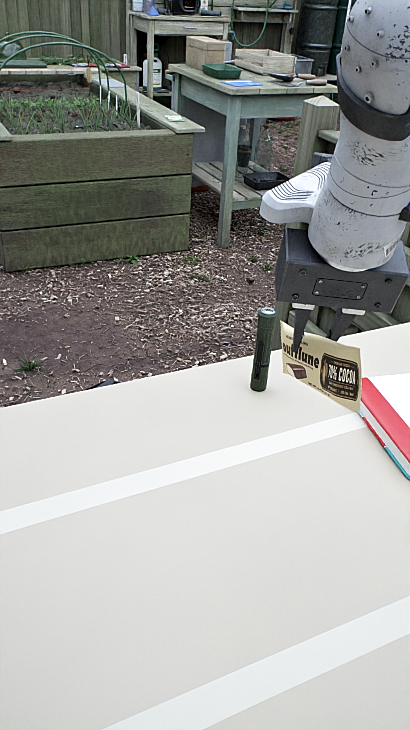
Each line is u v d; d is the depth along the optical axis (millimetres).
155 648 598
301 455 848
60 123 3140
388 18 363
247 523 738
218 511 752
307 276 540
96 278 2956
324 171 553
